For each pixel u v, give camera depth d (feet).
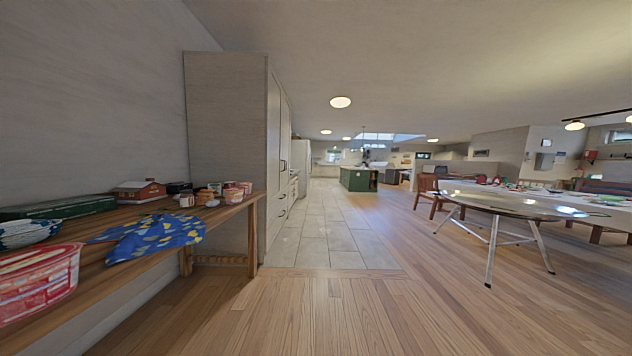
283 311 2.345
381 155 21.272
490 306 2.524
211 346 1.884
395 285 2.903
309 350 1.871
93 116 1.785
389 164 17.093
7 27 1.276
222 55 2.864
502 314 2.393
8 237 0.900
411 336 2.054
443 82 5.364
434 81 5.316
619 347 1.994
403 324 2.204
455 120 9.912
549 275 3.287
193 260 2.960
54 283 0.607
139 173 2.275
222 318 2.217
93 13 1.747
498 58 4.092
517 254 4.039
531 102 6.824
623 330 2.205
